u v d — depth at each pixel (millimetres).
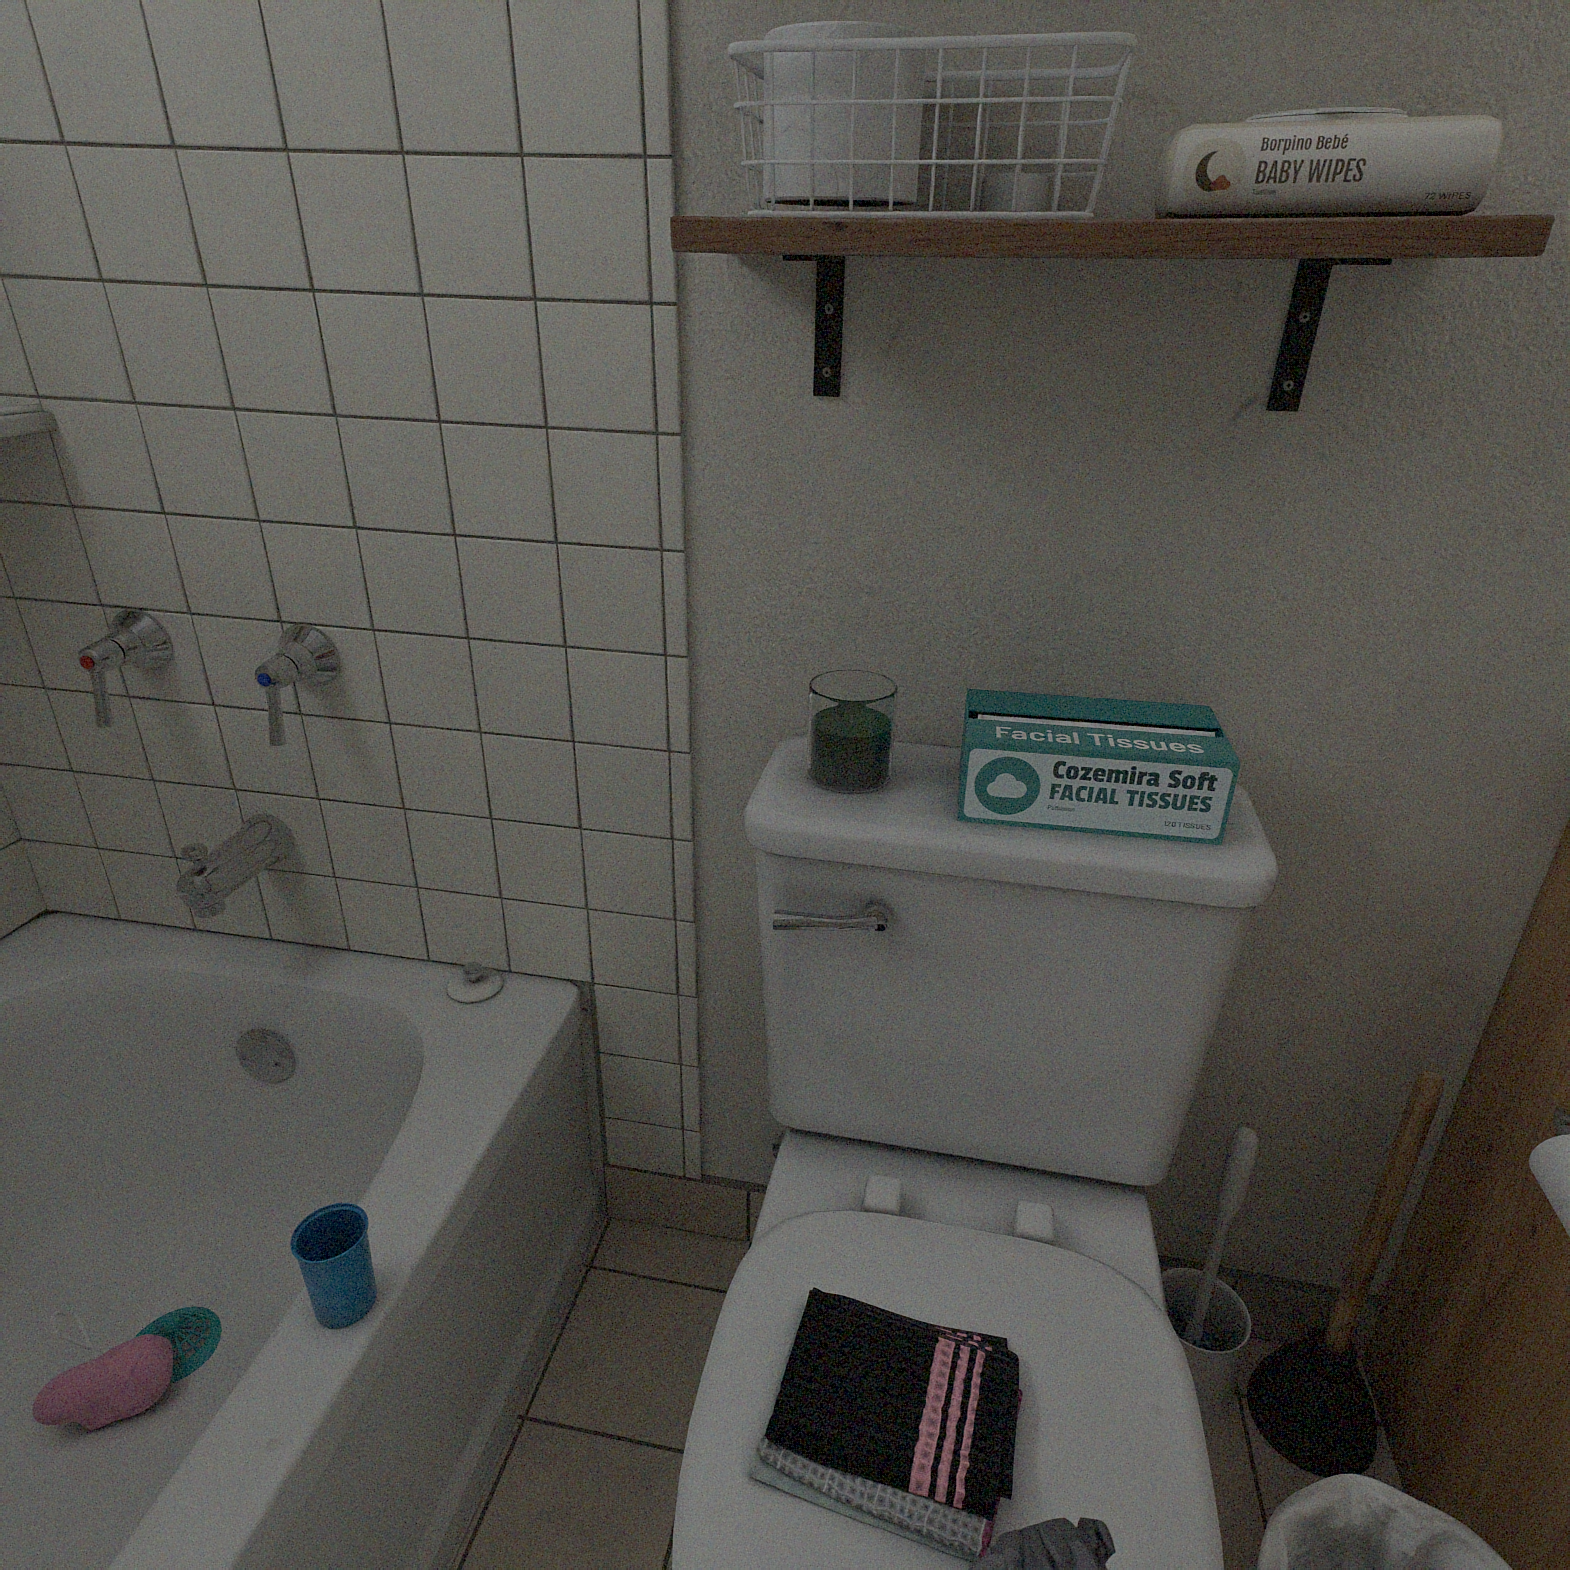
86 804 1315
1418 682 946
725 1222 1420
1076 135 819
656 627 1059
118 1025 1324
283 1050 1299
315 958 1324
